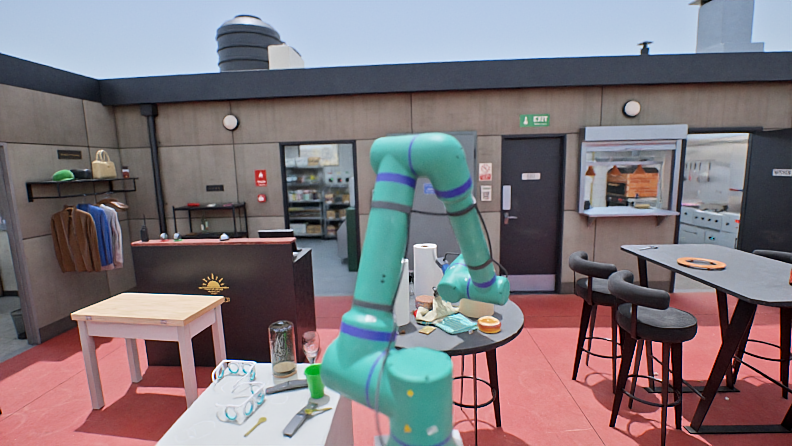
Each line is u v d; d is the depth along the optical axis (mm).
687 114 4462
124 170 4669
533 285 4964
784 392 2601
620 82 4273
